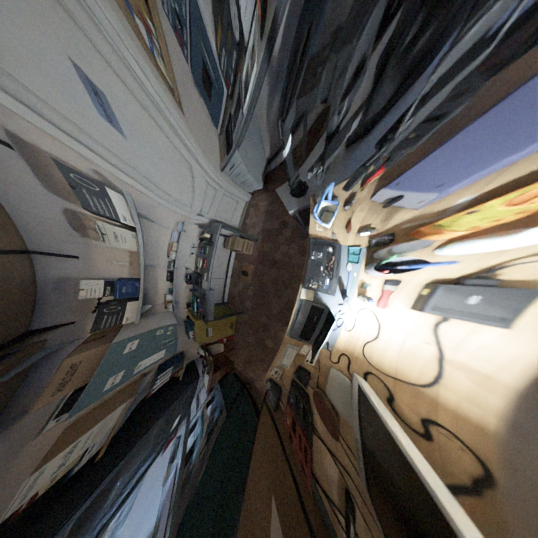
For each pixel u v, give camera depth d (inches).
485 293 16.23
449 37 24.52
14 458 48.42
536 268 16.37
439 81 15.91
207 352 73.81
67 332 41.83
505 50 37.95
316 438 27.53
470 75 16.63
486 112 17.41
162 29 48.66
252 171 59.70
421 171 18.02
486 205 16.67
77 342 43.37
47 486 50.19
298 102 20.50
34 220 36.08
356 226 21.64
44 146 36.38
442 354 17.80
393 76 25.05
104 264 40.18
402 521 17.81
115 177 39.82
